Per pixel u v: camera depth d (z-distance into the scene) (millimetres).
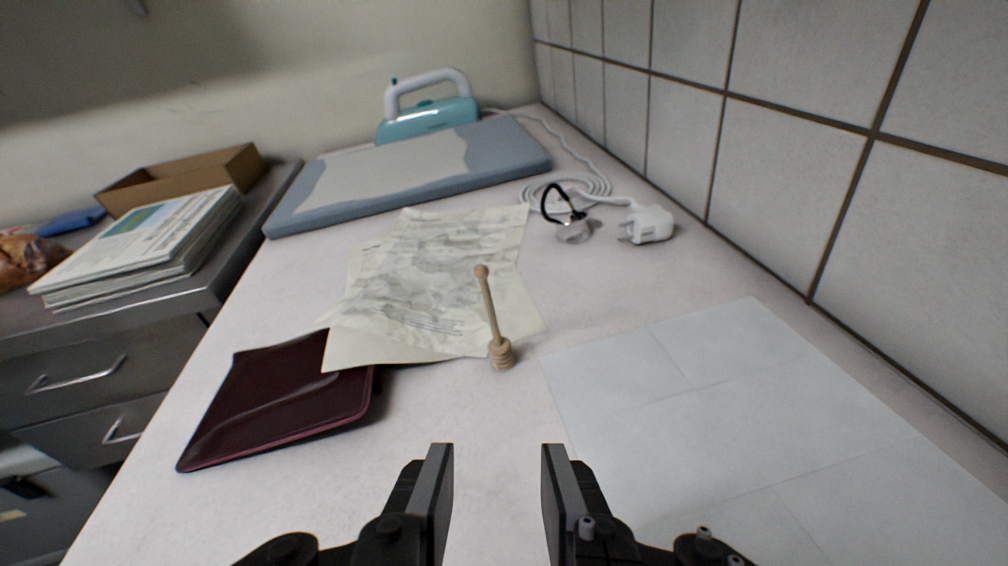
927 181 236
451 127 944
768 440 259
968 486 220
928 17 216
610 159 677
